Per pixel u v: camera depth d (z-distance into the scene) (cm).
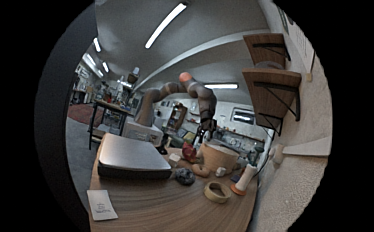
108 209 6.1
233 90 207.6
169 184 22.0
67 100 8.1
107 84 524.9
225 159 39.6
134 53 169.3
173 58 168.8
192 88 65.0
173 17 58.4
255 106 46.3
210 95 50.9
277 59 24.1
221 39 75.9
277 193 10.0
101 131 134.3
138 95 723.8
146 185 18.0
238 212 12.9
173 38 106.9
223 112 305.1
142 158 23.0
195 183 26.4
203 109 51.1
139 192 14.6
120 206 8.5
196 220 10.9
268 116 45.0
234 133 255.2
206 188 22.3
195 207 15.1
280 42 13.1
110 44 121.9
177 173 26.0
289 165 11.7
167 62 191.6
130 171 16.7
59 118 6.0
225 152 42.5
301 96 10.3
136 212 9.1
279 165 20.3
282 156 19.9
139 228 5.9
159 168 21.7
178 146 303.0
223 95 265.4
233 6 24.6
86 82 302.0
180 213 12.4
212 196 18.9
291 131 18.0
